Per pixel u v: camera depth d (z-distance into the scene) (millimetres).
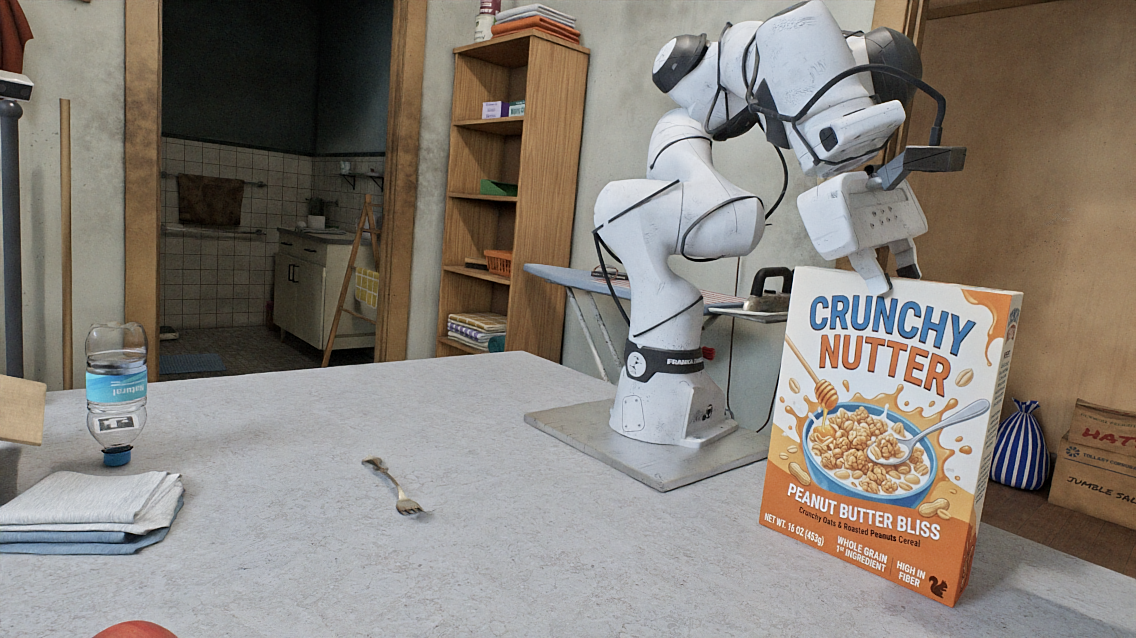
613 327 2555
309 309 3815
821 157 633
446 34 2782
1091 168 2904
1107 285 2870
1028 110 3076
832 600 588
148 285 2159
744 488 826
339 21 4497
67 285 1820
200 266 4466
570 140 2607
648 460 854
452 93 2848
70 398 914
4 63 1801
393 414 979
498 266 2703
